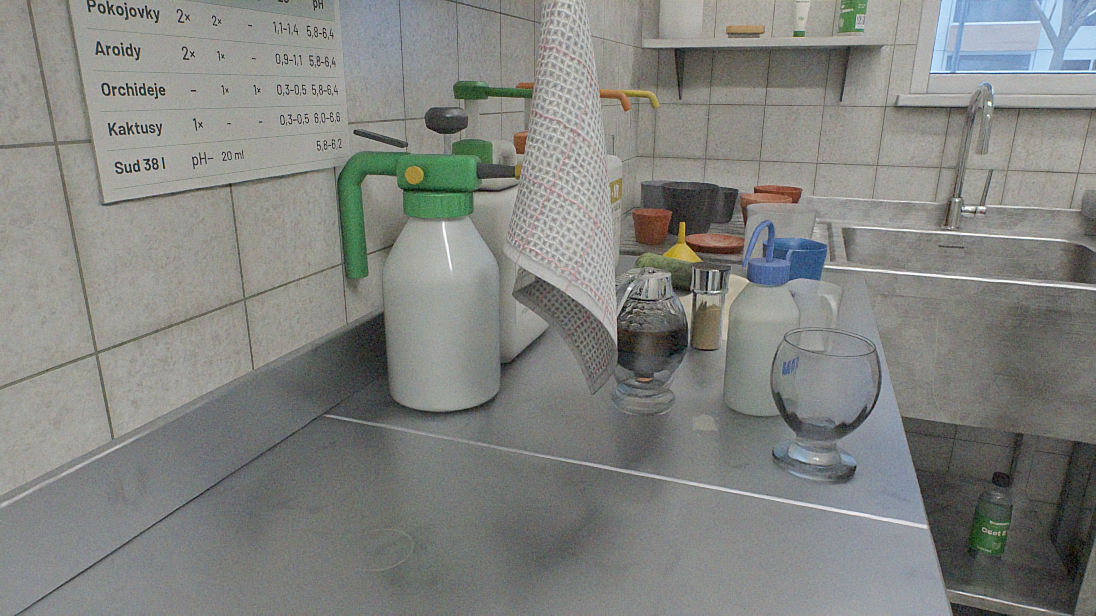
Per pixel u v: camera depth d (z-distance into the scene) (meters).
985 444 1.979
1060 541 1.898
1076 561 1.954
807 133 1.915
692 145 2.027
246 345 0.662
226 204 0.621
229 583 0.500
